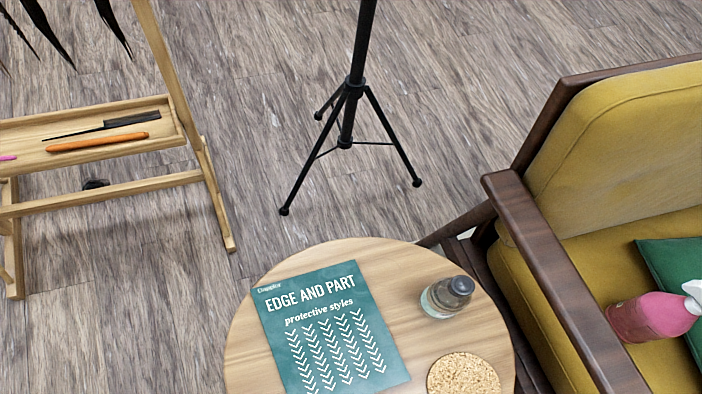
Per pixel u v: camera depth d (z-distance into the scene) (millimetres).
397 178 1453
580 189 736
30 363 1132
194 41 1666
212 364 1159
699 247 854
